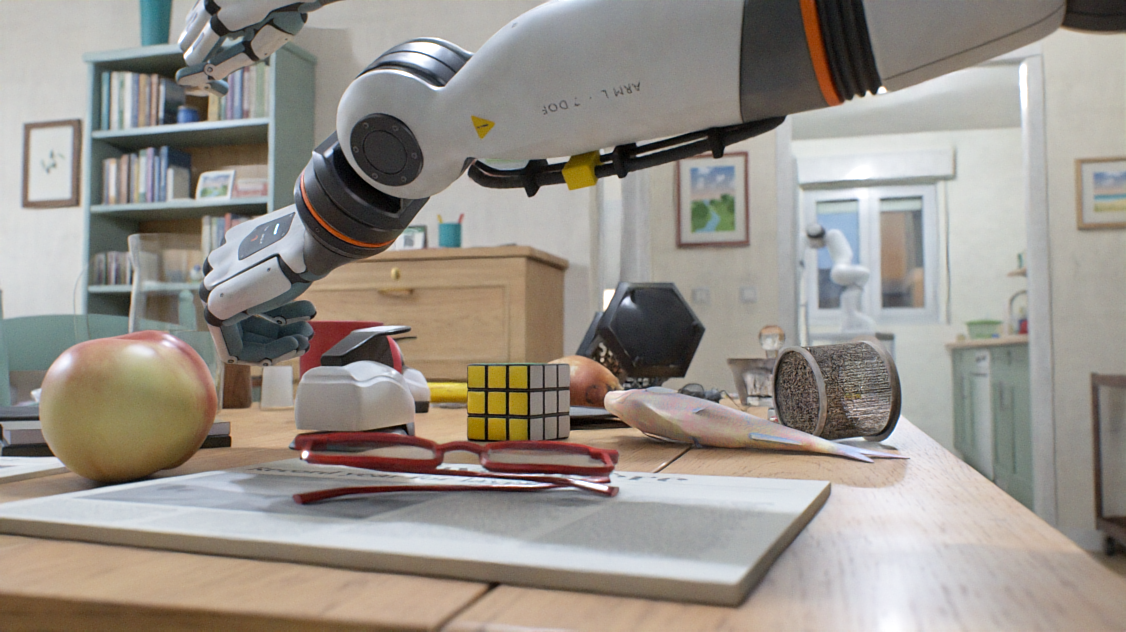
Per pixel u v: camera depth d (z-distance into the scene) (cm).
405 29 344.1
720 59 36.1
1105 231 390.6
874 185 725.2
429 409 110.4
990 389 535.5
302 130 342.1
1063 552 29.0
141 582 25.5
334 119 350.2
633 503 35.2
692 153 40.6
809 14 34.2
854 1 33.7
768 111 37.9
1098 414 380.8
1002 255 691.0
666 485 40.1
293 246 50.3
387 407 64.5
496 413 67.1
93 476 44.7
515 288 280.3
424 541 28.1
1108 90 393.0
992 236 693.5
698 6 36.0
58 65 386.1
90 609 23.9
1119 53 392.6
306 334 59.0
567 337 321.5
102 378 43.9
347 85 349.4
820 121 673.4
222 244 56.4
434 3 341.5
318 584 25.2
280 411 107.4
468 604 23.6
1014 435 477.3
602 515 32.6
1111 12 33.4
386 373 65.7
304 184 48.4
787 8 34.4
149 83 343.6
